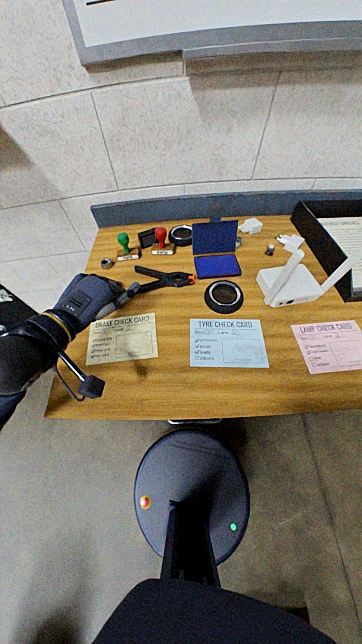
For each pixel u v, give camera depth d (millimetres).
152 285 405
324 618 649
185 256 475
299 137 390
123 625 133
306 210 452
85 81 314
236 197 497
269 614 147
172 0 233
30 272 783
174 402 304
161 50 276
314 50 252
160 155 430
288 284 367
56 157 423
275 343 339
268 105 345
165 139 401
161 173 466
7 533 872
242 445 1002
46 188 486
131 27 254
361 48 245
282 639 128
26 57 283
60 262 740
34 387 1269
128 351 353
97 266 486
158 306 403
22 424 1148
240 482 725
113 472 987
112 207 520
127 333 373
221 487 723
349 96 325
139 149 417
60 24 256
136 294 412
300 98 333
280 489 884
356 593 672
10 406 206
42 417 1163
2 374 173
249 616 142
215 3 234
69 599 740
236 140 401
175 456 794
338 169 444
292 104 342
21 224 579
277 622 141
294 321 358
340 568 716
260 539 796
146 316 389
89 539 846
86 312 264
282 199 498
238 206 521
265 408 286
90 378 216
